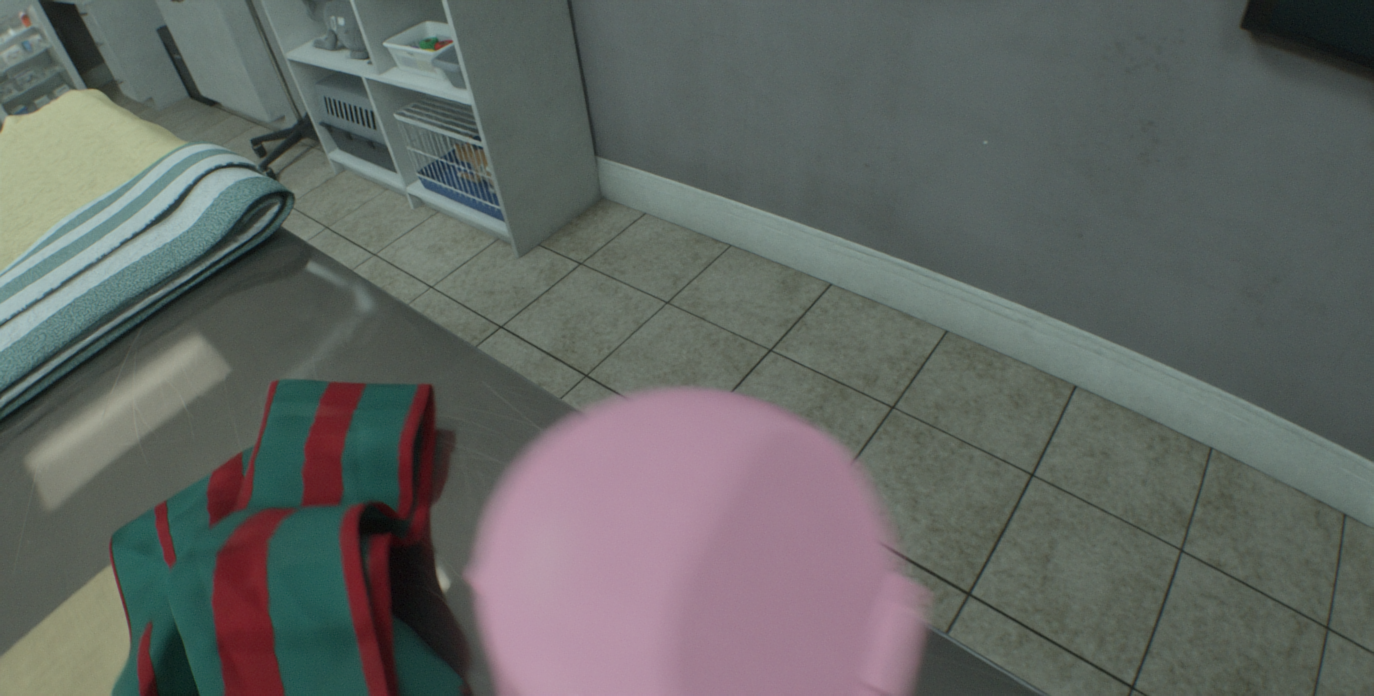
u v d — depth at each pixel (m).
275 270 0.503
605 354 1.701
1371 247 0.827
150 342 0.468
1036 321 1.393
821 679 0.084
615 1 1.660
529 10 1.674
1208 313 1.109
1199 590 1.052
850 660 0.086
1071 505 1.221
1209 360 1.156
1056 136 1.140
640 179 2.014
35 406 0.442
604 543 0.089
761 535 0.090
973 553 1.197
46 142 0.831
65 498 0.375
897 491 1.314
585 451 0.101
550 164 1.962
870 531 0.097
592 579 0.086
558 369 1.691
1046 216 1.248
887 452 1.379
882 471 1.350
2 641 0.310
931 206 1.422
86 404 0.433
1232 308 1.069
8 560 0.348
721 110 1.660
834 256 1.684
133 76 3.466
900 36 1.235
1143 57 0.951
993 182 1.287
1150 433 1.290
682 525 0.089
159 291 0.492
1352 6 0.638
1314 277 0.926
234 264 0.520
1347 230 0.846
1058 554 1.161
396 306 0.447
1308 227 0.894
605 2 1.684
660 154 1.906
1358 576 0.978
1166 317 1.178
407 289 2.017
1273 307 1.008
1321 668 0.899
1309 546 1.045
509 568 0.092
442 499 0.335
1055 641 1.059
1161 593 1.067
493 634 0.089
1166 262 1.120
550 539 0.092
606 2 1.682
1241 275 1.025
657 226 2.037
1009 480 1.284
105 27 3.243
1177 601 1.050
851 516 0.097
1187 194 1.024
